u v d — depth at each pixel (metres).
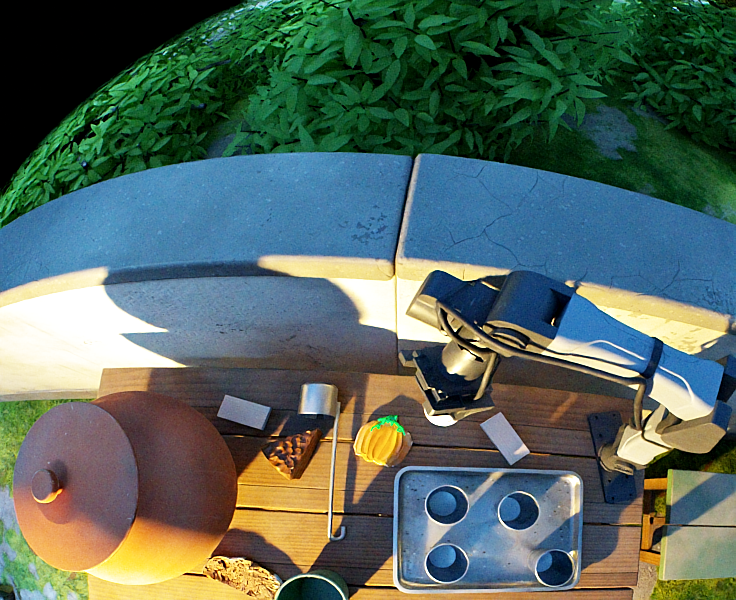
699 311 0.589
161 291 0.559
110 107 0.742
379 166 0.507
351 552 0.789
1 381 0.909
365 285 0.601
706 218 0.598
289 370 0.771
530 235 0.537
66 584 1.274
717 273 0.596
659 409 0.573
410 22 0.666
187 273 0.484
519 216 0.535
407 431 0.813
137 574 0.500
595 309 0.398
